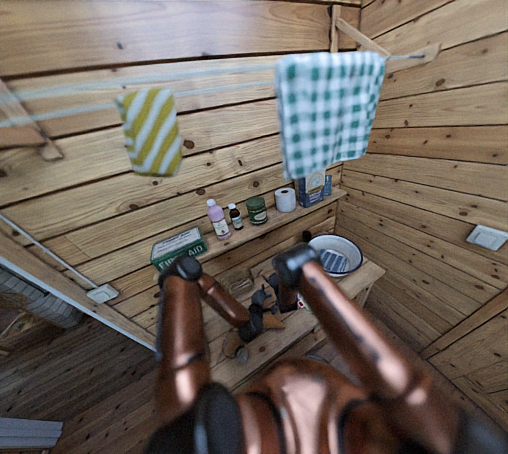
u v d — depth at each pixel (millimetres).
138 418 1028
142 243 669
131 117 308
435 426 162
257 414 272
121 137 490
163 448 194
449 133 557
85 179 495
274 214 825
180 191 644
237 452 207
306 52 629
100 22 374
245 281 946
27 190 446
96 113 442
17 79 364
